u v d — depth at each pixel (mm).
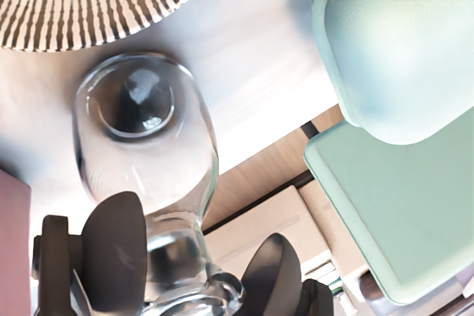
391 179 464
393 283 410
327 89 205
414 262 408
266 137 216
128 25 96
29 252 143
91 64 144
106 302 76
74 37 93
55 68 139
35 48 89
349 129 516
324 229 1477
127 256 77
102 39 95
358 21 99
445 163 446
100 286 76
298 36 172
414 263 408
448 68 110
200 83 172
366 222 451
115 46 143
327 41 119
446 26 96
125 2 102
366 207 459
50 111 152
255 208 1610
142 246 79
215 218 1658
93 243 80
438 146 459
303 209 1510
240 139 209
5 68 129
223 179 1477
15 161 162
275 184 1634
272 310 86
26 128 152
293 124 216
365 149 494
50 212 195
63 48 92
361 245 454
